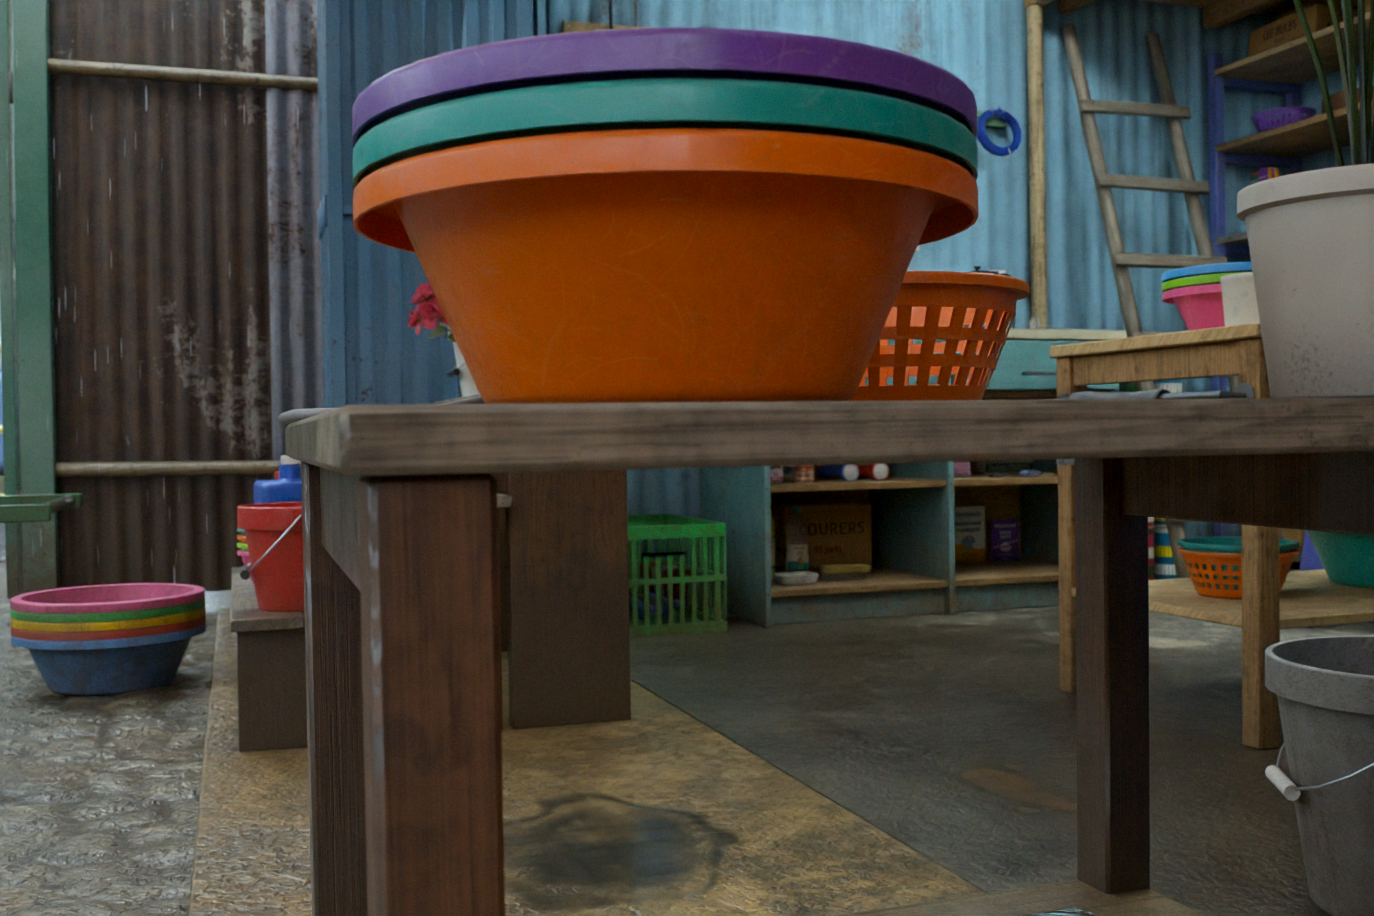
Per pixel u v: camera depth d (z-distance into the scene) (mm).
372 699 461
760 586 3784
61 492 4282
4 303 4244
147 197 4365
